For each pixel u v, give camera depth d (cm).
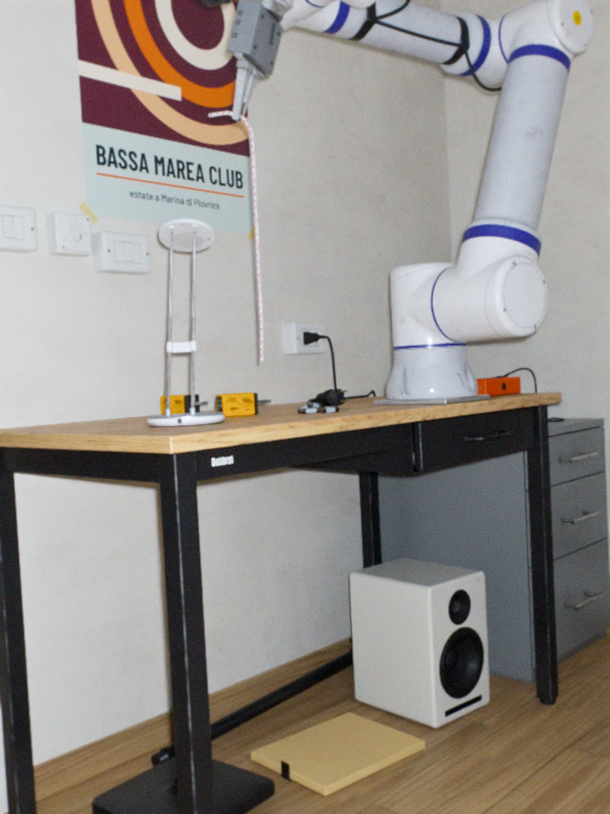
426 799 167.2
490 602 231.3
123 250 187.0
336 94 246.8
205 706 127.9
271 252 226.8
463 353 183.2
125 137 192.7
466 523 234.7
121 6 192.1
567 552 235.7
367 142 257.2
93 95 186.6
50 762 176.5
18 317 173.3
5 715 163.3
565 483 235.1
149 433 128.5
